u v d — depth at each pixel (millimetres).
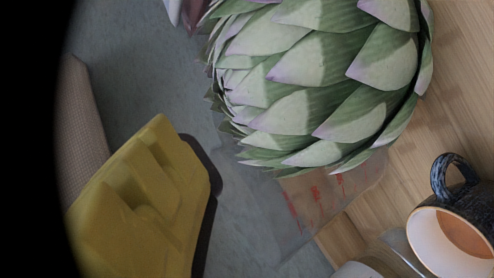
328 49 108
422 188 279
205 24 122
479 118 222
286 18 99
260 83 101
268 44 101
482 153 232
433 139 250
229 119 148
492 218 192
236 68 98
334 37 110
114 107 217
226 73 114
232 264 274
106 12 214
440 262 230
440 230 240
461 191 204
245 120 105
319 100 114
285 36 103
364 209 341
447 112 234
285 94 106
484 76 208
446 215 233
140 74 244
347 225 360
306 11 102
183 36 287
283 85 105
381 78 121
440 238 239
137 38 244
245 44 97
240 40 96
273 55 103
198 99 290
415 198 289
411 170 277
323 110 116
